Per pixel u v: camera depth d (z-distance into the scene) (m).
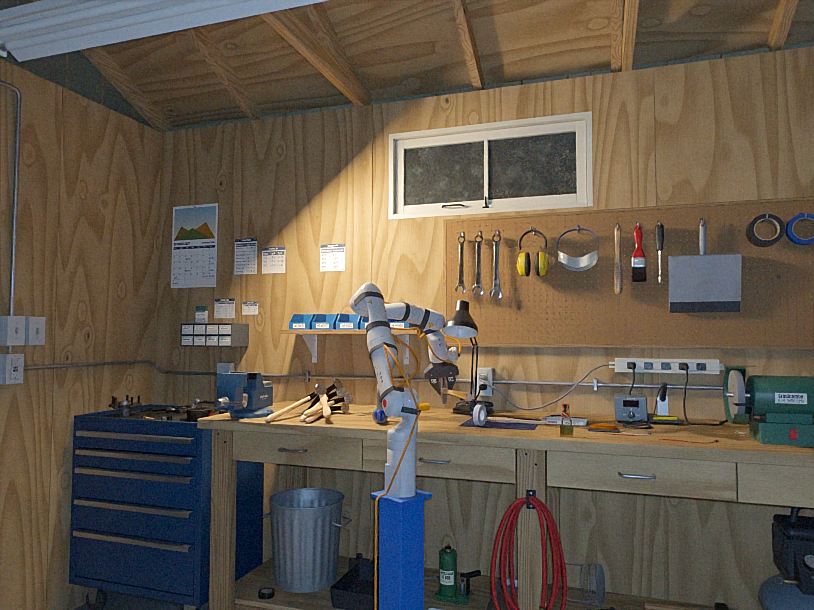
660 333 2.301
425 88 2.812
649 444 1.718
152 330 3.080
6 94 2.339
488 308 2.524
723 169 2.280
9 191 2.346
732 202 2.242
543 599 1.762
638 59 2.510
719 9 2.259
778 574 1.964
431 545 2.578
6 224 2.332
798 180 2.197
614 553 2.339
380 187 2.738
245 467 2.649
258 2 1.611
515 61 2.602
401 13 2.457
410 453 1.827
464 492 2.543
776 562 1.966
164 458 2.396
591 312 2.391
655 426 2.061
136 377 2.970
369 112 2.774
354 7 2.461
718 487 1.694
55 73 2.659
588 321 2.390
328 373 2.777
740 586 2.194
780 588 1.865
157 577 2.411
